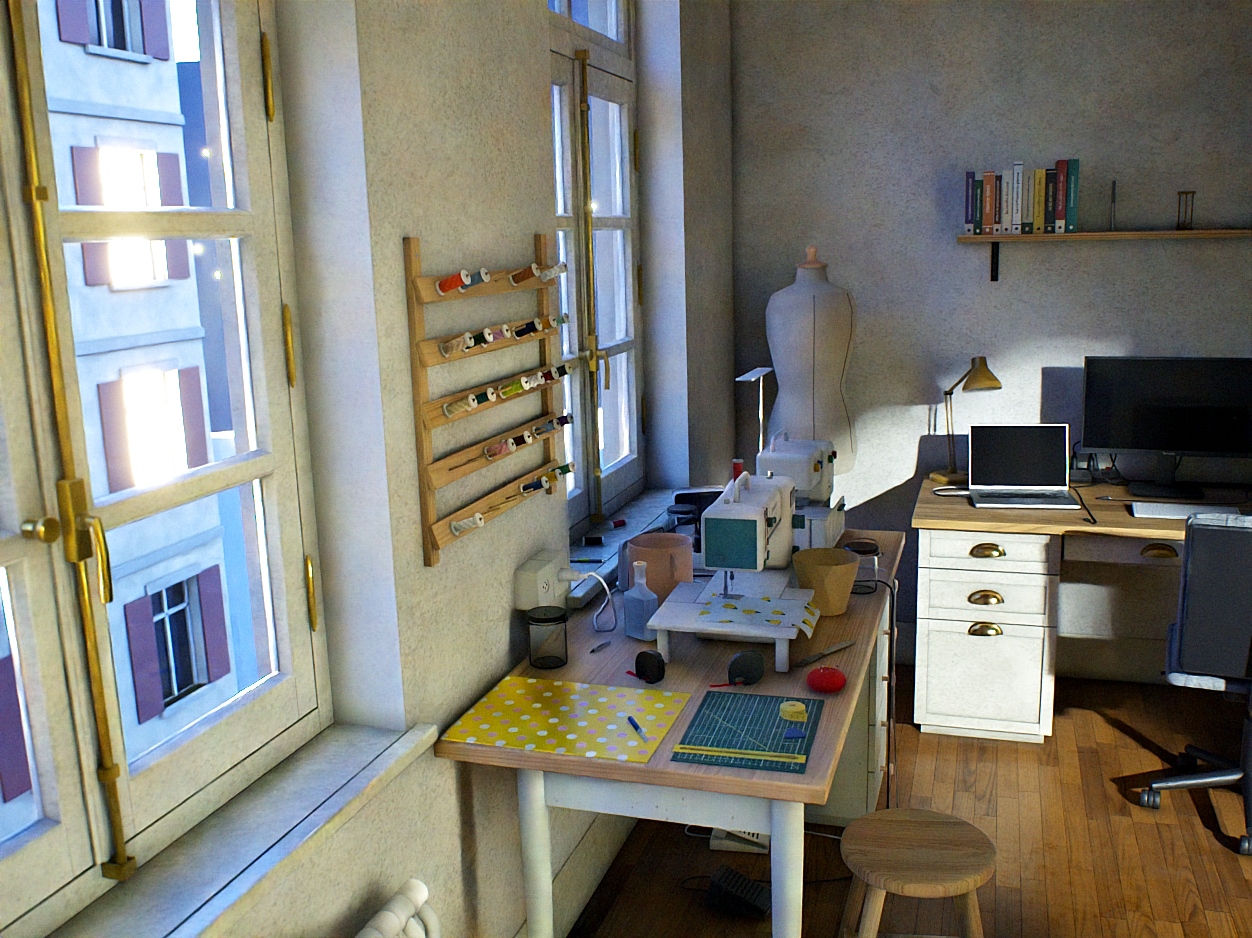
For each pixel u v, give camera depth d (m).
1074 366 3.918
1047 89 3.772
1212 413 3.594
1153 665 4.013
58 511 1.357
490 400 2.149
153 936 1.368
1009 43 3.780
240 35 1.670
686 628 2.272
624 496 3.512
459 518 2.054
